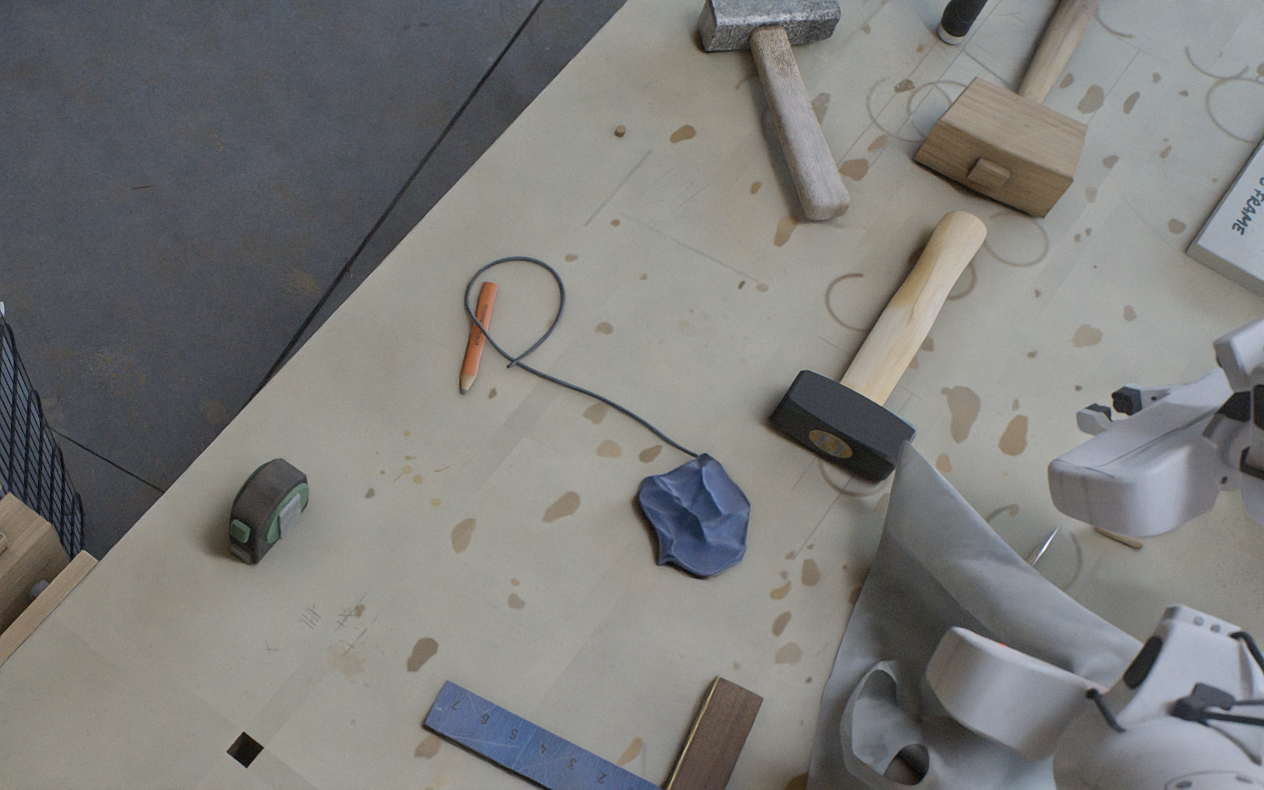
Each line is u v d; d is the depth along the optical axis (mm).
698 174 1262
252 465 1134
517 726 1037
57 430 2113
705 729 1030
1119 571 1104
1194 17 1347
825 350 1186
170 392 2143
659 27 1334
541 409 1159
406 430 1149
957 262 1184
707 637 1077
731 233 1235
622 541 1110
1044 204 1224
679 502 1099
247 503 1045
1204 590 1098
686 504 1107
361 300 1202
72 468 2087
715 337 1190
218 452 1139
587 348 1184
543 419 1155
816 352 1185
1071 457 889
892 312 1163
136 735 1040
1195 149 1280
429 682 1060
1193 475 842
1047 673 766
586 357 1180
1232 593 1097
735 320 1197
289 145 2343
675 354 1183
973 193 1256
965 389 1171
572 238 1231
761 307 1203
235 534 1055
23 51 2421
